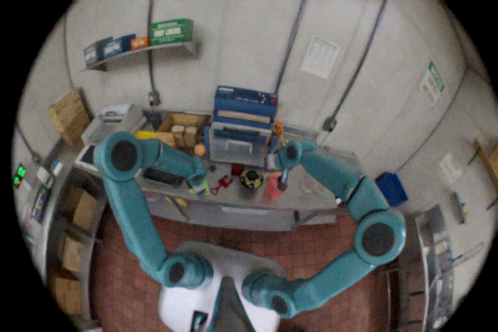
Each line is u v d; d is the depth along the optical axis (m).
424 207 1.057
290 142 0.360
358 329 0.595
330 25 0.522
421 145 1.229
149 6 0.303
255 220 1.340
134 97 0.848
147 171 0.687
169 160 0.303
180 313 0.259
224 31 0.595
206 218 1.243
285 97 0.975
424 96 0.686
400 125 1.049
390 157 1.475
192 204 1.296
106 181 0.158
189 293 0.329
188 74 0.799
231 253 0.484
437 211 0.787
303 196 0.850
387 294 0.904
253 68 0.806
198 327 0.197
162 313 0.232
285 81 0.876
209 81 0.861
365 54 0.606
